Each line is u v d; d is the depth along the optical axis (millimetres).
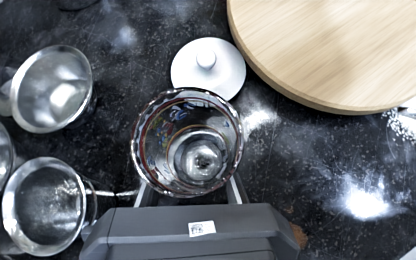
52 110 272
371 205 244
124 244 117
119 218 128
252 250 116
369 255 238
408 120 253
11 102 233
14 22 299
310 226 245
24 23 297
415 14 231
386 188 246
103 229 121
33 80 250
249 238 123
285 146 257
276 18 237
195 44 264
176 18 283
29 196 196
